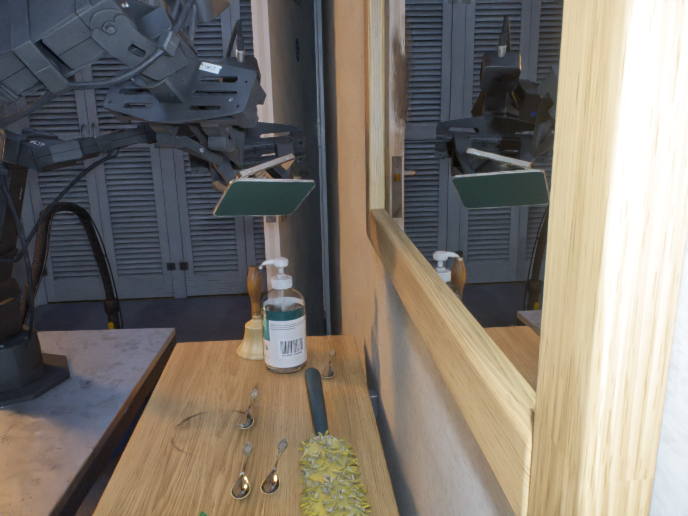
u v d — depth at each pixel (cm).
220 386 94.8
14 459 81.1
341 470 66.3
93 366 109.4
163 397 91.7
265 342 98.3
